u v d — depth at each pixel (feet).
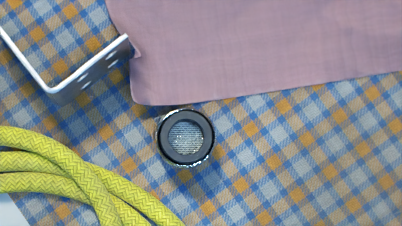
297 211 1.460
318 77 1.463
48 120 1.466
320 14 1.466
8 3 1.472
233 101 1.466
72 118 1.466
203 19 1.466
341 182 1.462
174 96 1.456
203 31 1.465
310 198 1.461
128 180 1.447
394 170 1.462
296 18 1.466
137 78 1.425
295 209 1.460
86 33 1.470
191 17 1.466
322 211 1.460
